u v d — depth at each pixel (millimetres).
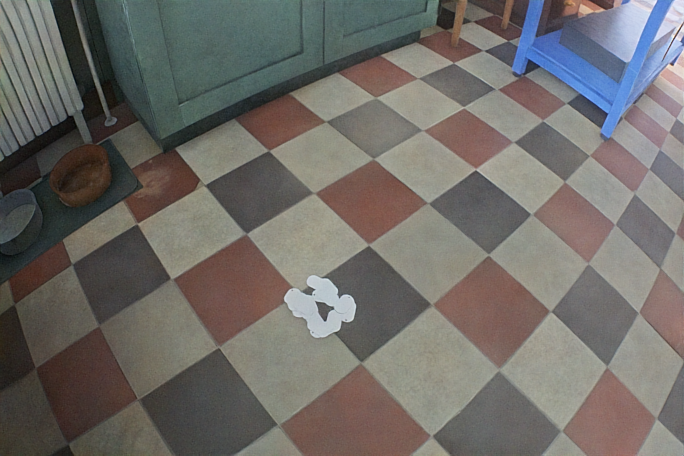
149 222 1037
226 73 1085
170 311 894
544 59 1335
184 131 1181
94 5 1033
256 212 1061
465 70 1485
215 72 1059
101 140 1229
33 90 963
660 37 1454
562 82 1502
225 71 1078
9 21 869
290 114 1292
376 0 1241
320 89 1373
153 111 1000
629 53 1262
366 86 1390
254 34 1056
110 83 1254
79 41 1080
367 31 1304
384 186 1122
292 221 1047
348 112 1302
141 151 1192
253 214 1057
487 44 1631
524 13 1718
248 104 1277
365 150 1201
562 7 1664
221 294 924
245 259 980
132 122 1275
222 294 924
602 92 1224
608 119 1236
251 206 1072
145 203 1073
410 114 1306
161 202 1076
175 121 1067
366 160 1177
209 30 960
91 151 1123
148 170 1145
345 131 1248
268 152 1189
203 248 995
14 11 779
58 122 1094
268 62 1153
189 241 1006
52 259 959
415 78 1432
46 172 1146
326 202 1085
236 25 1000
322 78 1409
